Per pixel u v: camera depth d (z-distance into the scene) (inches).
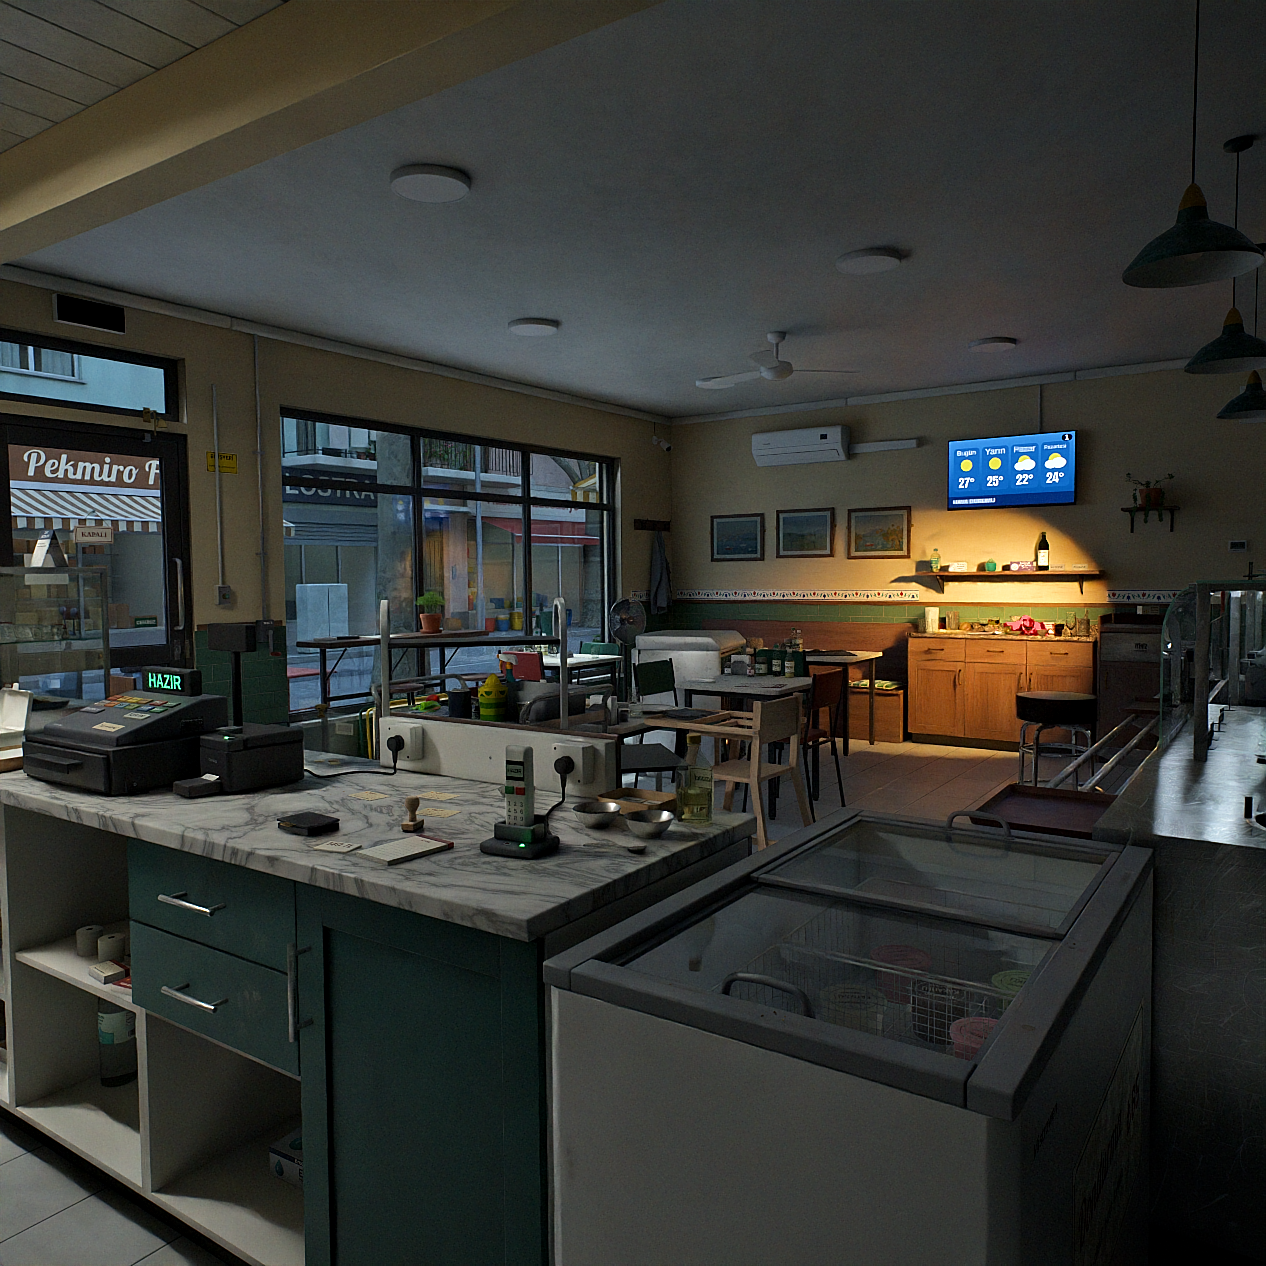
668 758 121.82
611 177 147.64
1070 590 301.51
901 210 162.56
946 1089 40.56
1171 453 284.48
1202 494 280.63
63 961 92.45
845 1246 43.49
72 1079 99.71
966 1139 40.19
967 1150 40.20
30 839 95.87
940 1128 40.79
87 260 184.45
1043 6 104.42
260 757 88.53
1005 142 137.29
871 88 121.44
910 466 327.57
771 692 215.97
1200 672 100.96
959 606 320.70
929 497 324.49
